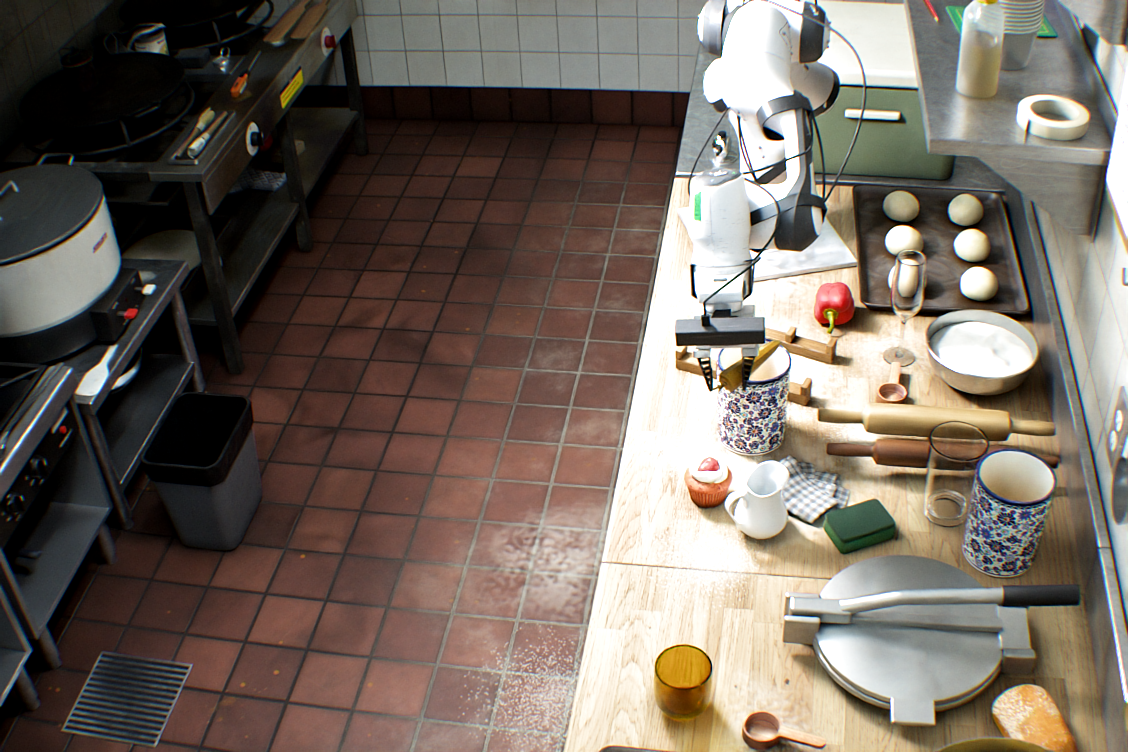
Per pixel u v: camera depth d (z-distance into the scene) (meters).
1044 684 1.726
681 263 2.603
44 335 3.120
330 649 3.026
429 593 3.154
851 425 2.185
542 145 4.930
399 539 3.307
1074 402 2.044
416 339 3.985
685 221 2.704
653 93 4.920
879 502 1.988
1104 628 1.715
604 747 1.670
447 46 4.938
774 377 2.043
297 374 3.879
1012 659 1.706
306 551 3.291
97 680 2.970
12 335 3.092
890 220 2.691
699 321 1.801
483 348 3.929
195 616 3.128
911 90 2.691
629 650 1.831
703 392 2.277
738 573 1.936
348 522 3.365
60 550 3.092
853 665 1.725
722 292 1.810
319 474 3.522
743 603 1.887
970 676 1.694
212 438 3.398
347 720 2.858
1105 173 1.935
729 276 1.841
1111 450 1.819
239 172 3.700
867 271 2.545
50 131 3.689
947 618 1.760
